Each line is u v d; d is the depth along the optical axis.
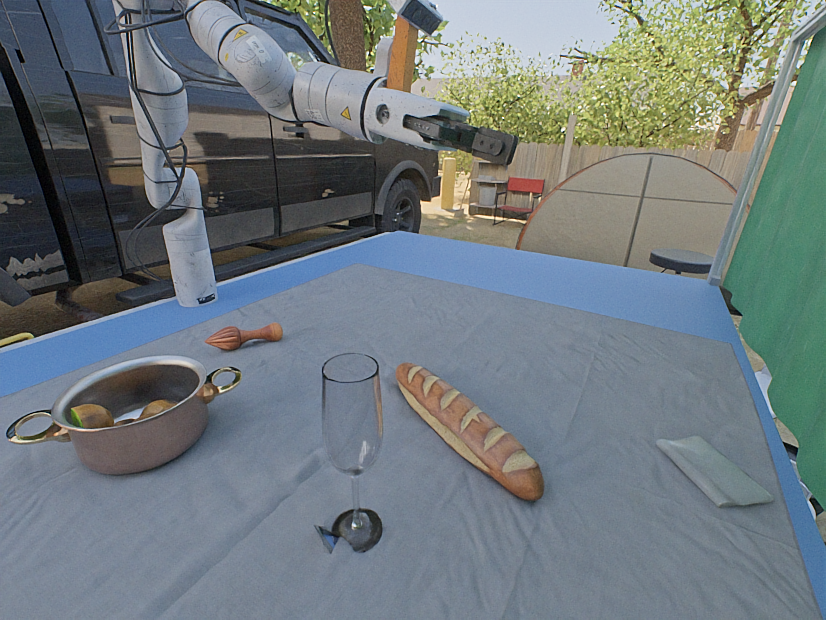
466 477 0.525
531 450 0.576
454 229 5.789
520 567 0.416
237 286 1.150
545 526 0.462
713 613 0.382
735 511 0.491
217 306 1.013
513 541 0.443
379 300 1.088
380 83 0.461
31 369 0.722
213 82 0.578
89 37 2.946
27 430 0.577
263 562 0.411
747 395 0.726
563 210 3.532
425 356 0.815
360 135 0.495
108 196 1.762
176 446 0.518
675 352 0.871
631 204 3.328
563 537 0.450
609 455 0.572
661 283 1.318
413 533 0.448
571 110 7.990
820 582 0.414
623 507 0.490
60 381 0.690
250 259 2.548
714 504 0.499
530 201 6.318
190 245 0.948
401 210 4.274
